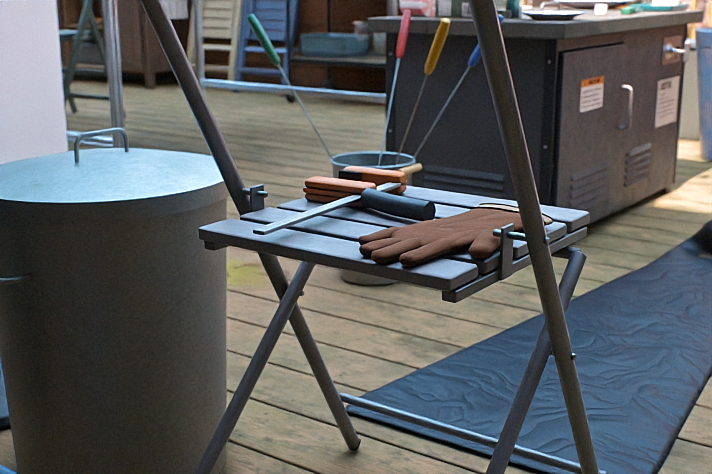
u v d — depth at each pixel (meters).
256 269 2.541
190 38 6.632
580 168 2.687
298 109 5.583
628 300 2.263
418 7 2.761
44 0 2.808
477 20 0.850
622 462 1.512
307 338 1.406
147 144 4.439
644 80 3.028
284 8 6.192
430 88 2.730
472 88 2.651
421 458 1.542
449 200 1.279
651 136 3.155
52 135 2.889
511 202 1.267
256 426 1.655
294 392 1.789
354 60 5.562
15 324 1.319
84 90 6.581
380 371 1.882
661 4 3.130
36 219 1.231
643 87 3.030
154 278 1.295
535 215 0.981
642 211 3.139
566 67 2.516
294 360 1.938
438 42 2.077
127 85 6.870
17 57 2.670
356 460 1.537
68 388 1.314
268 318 2.175
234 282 2.431
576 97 2.594
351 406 1.713
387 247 1.011
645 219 3.038
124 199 1.234
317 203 1.268
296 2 6.112
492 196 2.679
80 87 6.759
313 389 1.801
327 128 4.887
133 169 1.325
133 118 5.265
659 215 3.086
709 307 2.196
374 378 1.849
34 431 1.360
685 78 4.414
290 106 5.713
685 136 4.481
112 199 1.232
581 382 1.808
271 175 3.737
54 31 2.875
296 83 6.379
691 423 1.656
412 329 2.103
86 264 1.260
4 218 1.247
